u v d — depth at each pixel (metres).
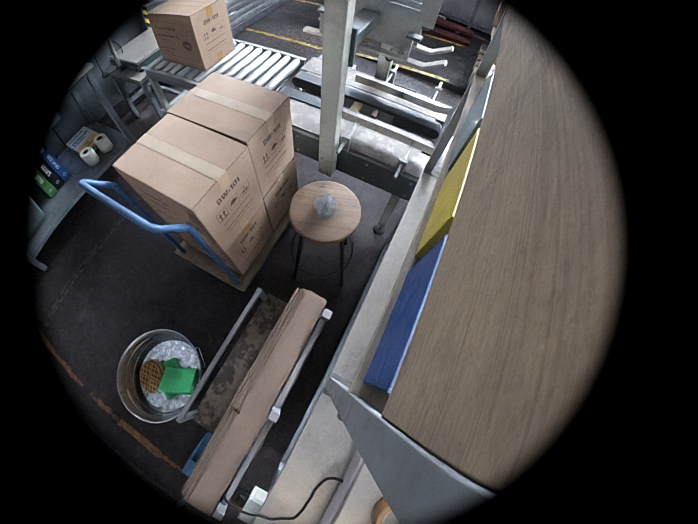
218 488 0.598
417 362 0.166
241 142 0.923
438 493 0.075
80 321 1.444
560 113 0.116
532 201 0.116
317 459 0.605
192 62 1.496
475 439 0.078
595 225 0.069
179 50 1.449
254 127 0.943
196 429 1.268
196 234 0.875
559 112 0.118
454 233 0.224
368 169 1.327
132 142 1.820
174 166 0.854
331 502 0.545
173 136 0.912
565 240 0.082
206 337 1.470
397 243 0.864
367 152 1.294
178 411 1.235
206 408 1.217
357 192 1.941
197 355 1.291
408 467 0.103
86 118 1.862
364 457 0.158
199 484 0.593
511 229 0.126
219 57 1.551
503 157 0.182
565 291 0.072
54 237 1.662
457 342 0.127
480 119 0.375
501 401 0.076
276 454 1.246
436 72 2.571
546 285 0.082
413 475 0.096
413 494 0.087
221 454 0.634
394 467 0.114
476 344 0.109
